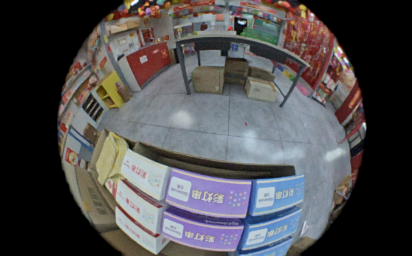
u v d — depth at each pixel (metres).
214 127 0.848
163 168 0.117
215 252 0.061
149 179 0.104
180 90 1.233
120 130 0.870
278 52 0.454
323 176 0.363
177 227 0.064
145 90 1.399
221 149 0.728
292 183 0.088
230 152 0.710
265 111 0.955
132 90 1.444
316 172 0.444
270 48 0.457
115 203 0.096
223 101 1.049
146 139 0.790
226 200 0.092
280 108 0.993
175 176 0.111
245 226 0.072
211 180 0.109
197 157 0.161
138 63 1.073
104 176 0.127
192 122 0.889
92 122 0.766
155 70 1.663
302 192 0.071
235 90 1.184
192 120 0.902
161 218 0.078
